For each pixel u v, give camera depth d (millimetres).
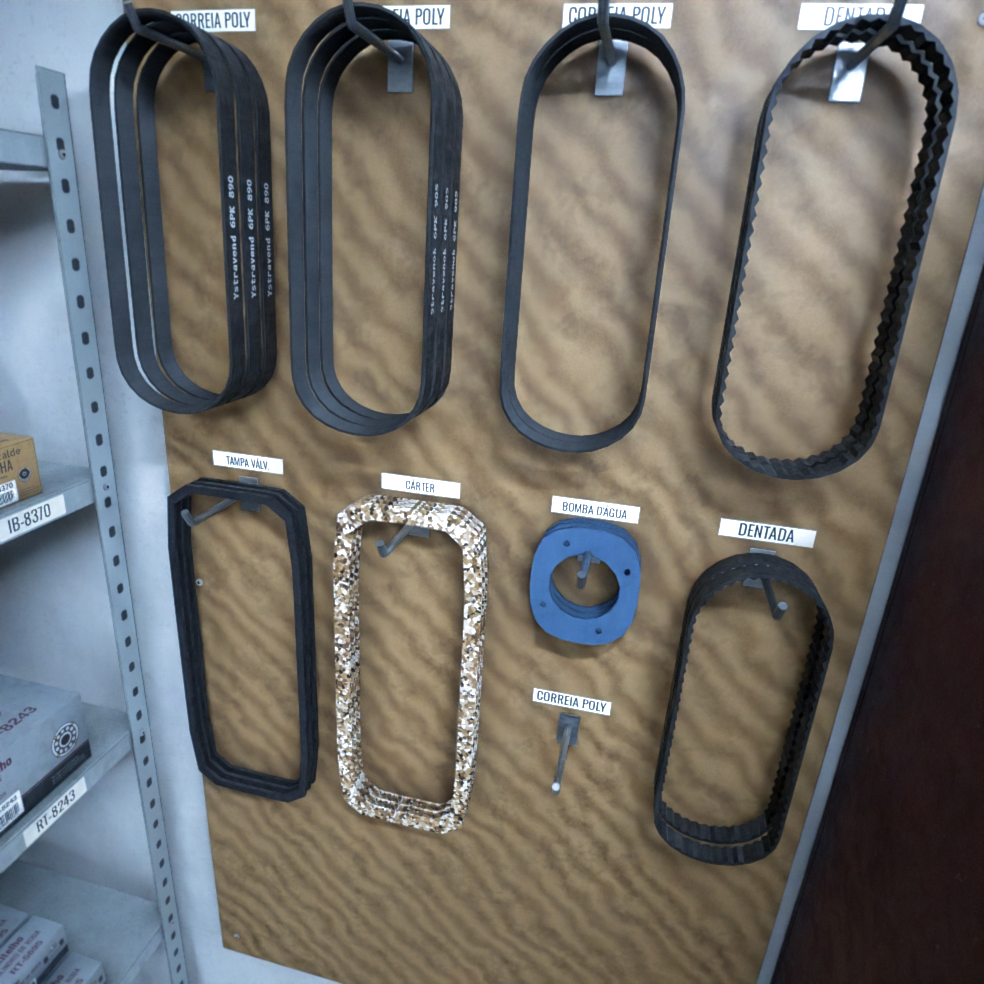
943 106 495
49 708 778
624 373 659
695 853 740
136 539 890
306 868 992
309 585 803
